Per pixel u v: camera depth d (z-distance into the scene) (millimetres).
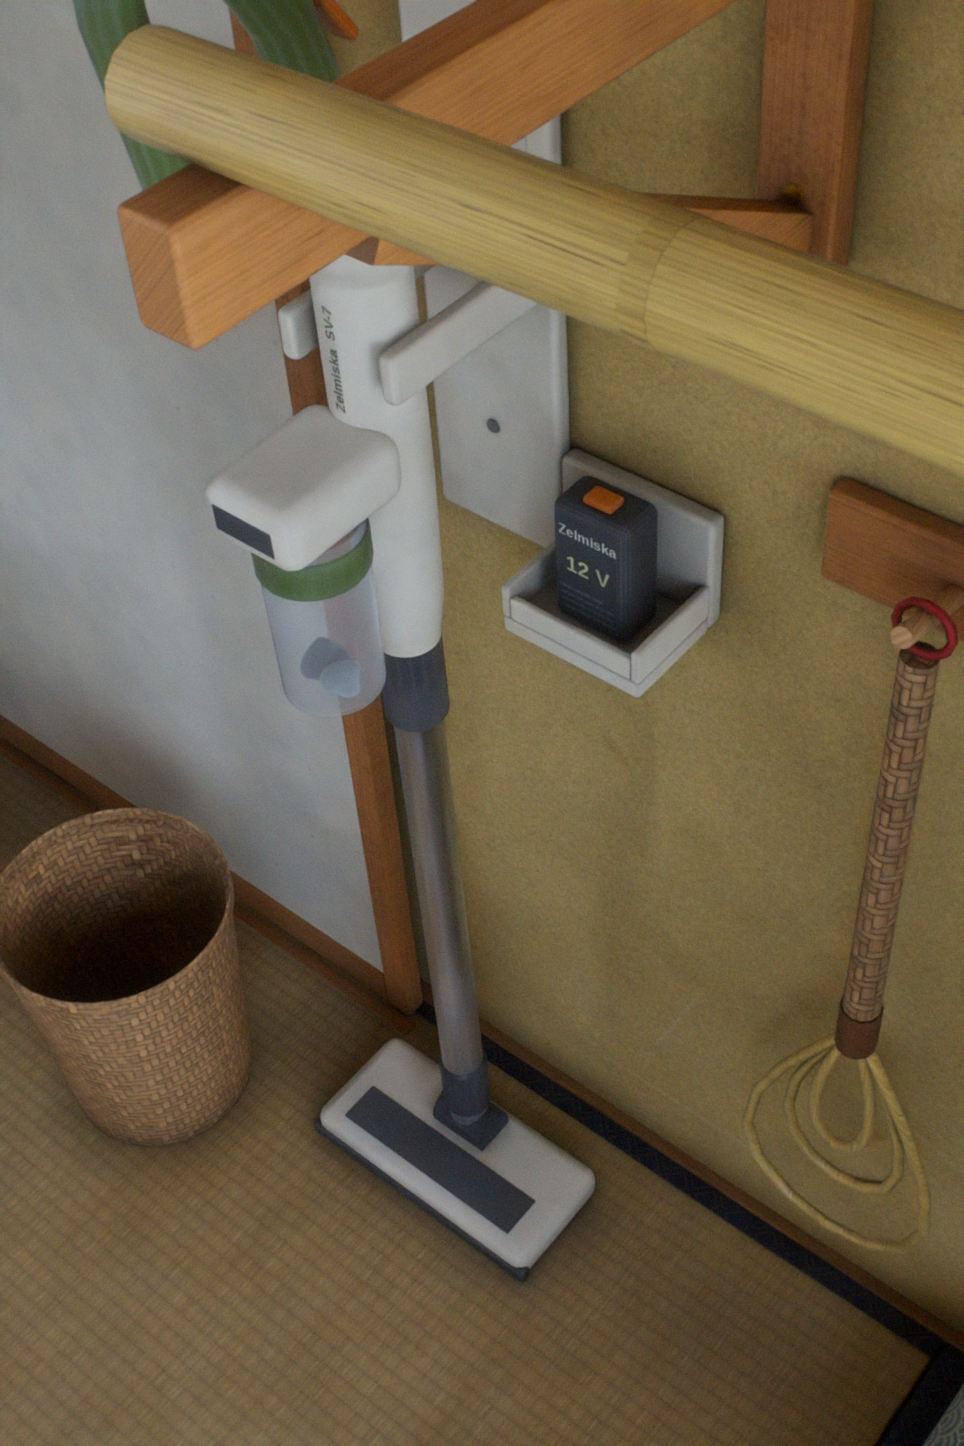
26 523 1583
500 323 983
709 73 858
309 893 1656
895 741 958
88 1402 1422
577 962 1478
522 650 1258
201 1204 1545
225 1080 1570
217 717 1561
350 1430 1398
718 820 1225
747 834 1212
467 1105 1492
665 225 433
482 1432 1393
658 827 1279
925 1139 1292
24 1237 1529
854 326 405
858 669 1042
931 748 1041
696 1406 1400
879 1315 1446
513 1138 1535
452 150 465
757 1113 1431
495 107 608
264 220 542
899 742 957
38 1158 1583
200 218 521
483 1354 1438
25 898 1520
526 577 1077
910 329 400
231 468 958
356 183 479
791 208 836
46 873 1535
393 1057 1599
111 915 1609
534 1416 1400
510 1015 1621
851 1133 1355
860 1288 1463
